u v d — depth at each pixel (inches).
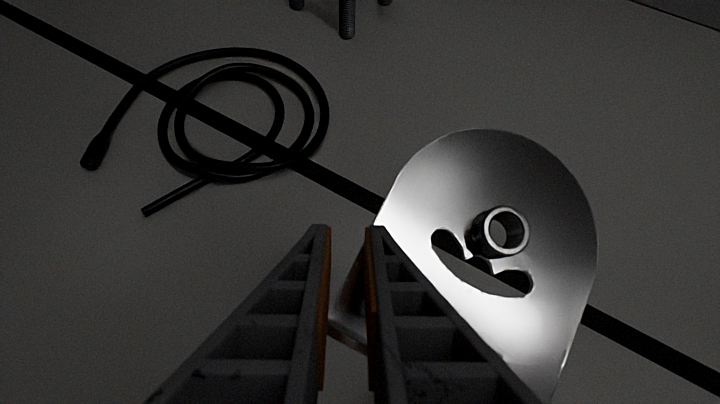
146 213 14.25
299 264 4.15
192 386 2.74
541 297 5.43
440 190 5.57
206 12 19.60
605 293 13.27
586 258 5.60
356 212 14.61
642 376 12.09
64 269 13.55
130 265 13.63
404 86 17.44
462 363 2.83
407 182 5.54
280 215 14.54
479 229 5.25
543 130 16.38
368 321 3.86
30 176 15.24
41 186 15.04
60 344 12.43
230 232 14.22
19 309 12.92
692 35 19.08
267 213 14.57
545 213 5.67
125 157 15.66
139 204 14.71
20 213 14.51
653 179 15.33
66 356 12.27
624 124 16.55
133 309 12.95
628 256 13.88
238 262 13.71
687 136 16.29
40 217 14.44
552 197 5.72
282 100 17.03
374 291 3.71
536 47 18.61
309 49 18.45
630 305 13.09
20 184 15.07
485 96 17.20
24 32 18.91
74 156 15.67
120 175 15.28
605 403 11.75
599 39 18.89
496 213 5.24
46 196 14.84
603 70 17.96
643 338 12.60
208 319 12.82
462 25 19.27
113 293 13.18
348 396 11.81
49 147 15.86
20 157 15.63
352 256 13.83
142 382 11.95
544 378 5.23
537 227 5.61
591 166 15.59
